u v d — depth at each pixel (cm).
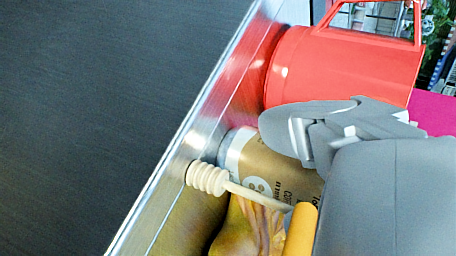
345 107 14.0
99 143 25.6
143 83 27.6
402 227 6.6
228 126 31.1
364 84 31.3
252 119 35.8
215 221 34.6
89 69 29.6
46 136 26.9
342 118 12.8
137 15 31.7
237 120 32.5
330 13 33.6
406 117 12.0
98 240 22.0
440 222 6.4
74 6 34.3
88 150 25.5
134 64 28.8
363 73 31.5
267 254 36.1
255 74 33.2
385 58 31.5
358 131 11.6
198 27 29.4
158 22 30.7
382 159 8.6
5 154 26.9
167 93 26.6
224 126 30.4
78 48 31.1
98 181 24.0
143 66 28.5
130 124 25.9
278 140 16.8
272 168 28.1
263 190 28.9
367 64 31.6
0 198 25.0
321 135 12.8
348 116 12.9
